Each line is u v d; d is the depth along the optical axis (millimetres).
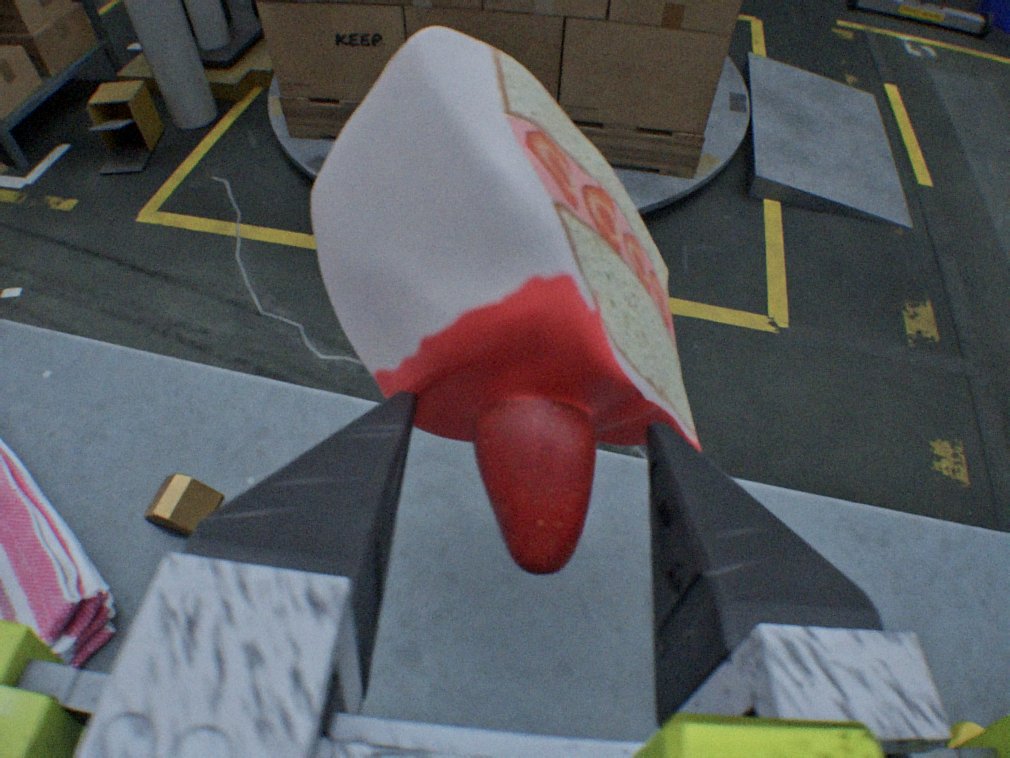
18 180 1887
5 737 63
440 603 253
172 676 61
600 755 74
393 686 234
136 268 1633
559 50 1488
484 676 237
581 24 1424
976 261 1660
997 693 226
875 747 54
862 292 1580
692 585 100
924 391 1396
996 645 238
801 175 1776
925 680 70
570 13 1407
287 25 1541
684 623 101
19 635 71
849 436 1327
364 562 86
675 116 1576
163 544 267
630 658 240
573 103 1600
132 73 2126
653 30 1404
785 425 1344
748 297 1565
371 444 113
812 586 91
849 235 1710
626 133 1641
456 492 282
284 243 1680
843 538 268
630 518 275
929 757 76
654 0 1346
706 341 1481
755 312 1536
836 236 1706
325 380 1415
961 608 248
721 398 1386
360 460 108
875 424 1344
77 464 289
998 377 1420
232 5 2611
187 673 62
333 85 1672
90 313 1539
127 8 1678
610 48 1460
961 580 255
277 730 59
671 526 112
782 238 1697
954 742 212
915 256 1665
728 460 1295
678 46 1423
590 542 269
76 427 301
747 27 2472
